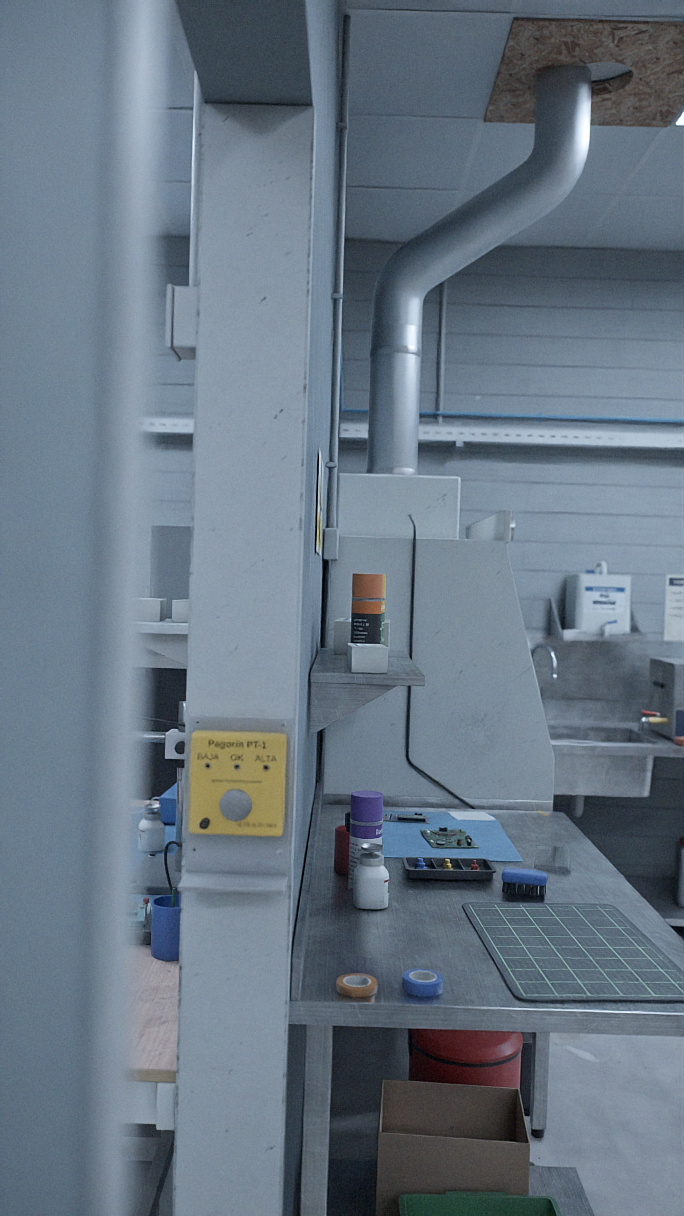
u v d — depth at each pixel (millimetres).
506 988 1542
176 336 1403
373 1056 3179
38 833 223
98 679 274
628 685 4513
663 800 4534
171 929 1865
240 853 1422
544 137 2919
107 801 277
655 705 4197
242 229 1397
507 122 3258
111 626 276
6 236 191
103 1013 279
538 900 1980
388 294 3143
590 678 4514
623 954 1692
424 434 4379
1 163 187
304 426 1405
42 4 208
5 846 201
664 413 4482
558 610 4511
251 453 1407
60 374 229
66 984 251
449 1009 1472
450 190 3859
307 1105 1498
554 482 4494
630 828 4538
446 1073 2372
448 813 2698
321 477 2406
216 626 1414
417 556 2790
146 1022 1611
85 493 254
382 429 3158
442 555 2789
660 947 1740
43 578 221
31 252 206
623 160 3546
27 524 209
